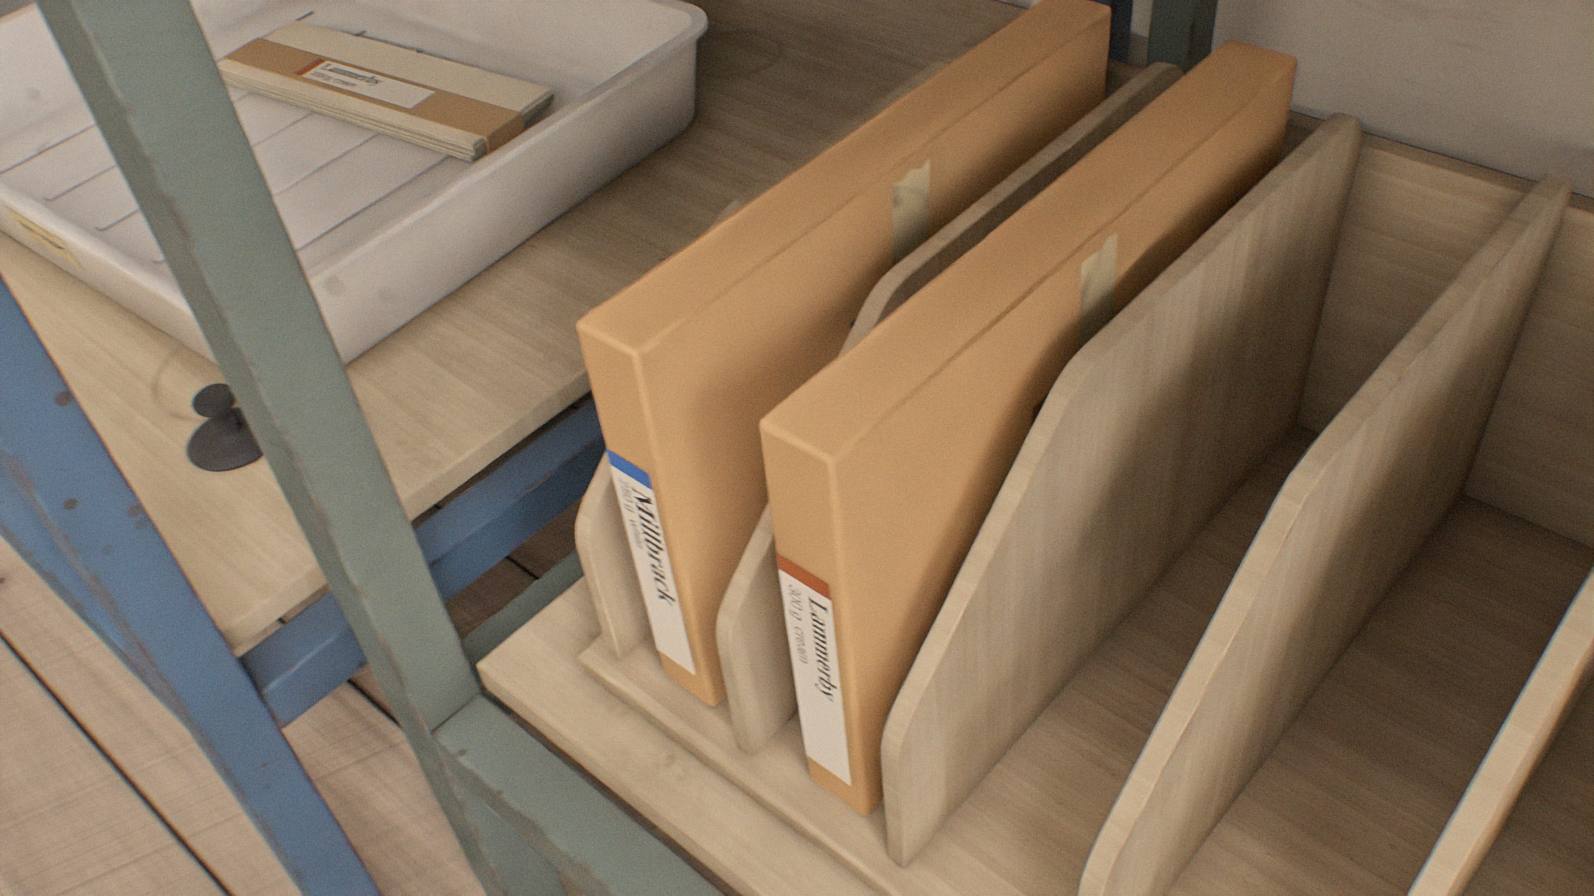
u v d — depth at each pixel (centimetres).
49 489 48.4
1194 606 56.8
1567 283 50.8
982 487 46.2
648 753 55.8
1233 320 50.8
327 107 93.2
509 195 77.3
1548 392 53.9
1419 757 50.6
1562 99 81.8
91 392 74.7
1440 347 43.1
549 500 69.2
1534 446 55.8
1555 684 34.4
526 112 89.1
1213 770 44.8
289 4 108.2
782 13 98.7
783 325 47.5
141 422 72.3
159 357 76.3
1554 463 55.6
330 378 47.8
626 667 57.6
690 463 47.0
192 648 56.1
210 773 86.9
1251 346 53.8
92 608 65.0
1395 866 47.6
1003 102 52.1
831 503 39.3
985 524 43.4
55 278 83.5
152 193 41.2
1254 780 50.6
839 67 92.0
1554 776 49.4
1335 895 47.1
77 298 81.6
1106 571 52.2
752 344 46.7
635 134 83.7
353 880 70.3
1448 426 50.1
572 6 91.4
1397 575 55.9
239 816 84.3
